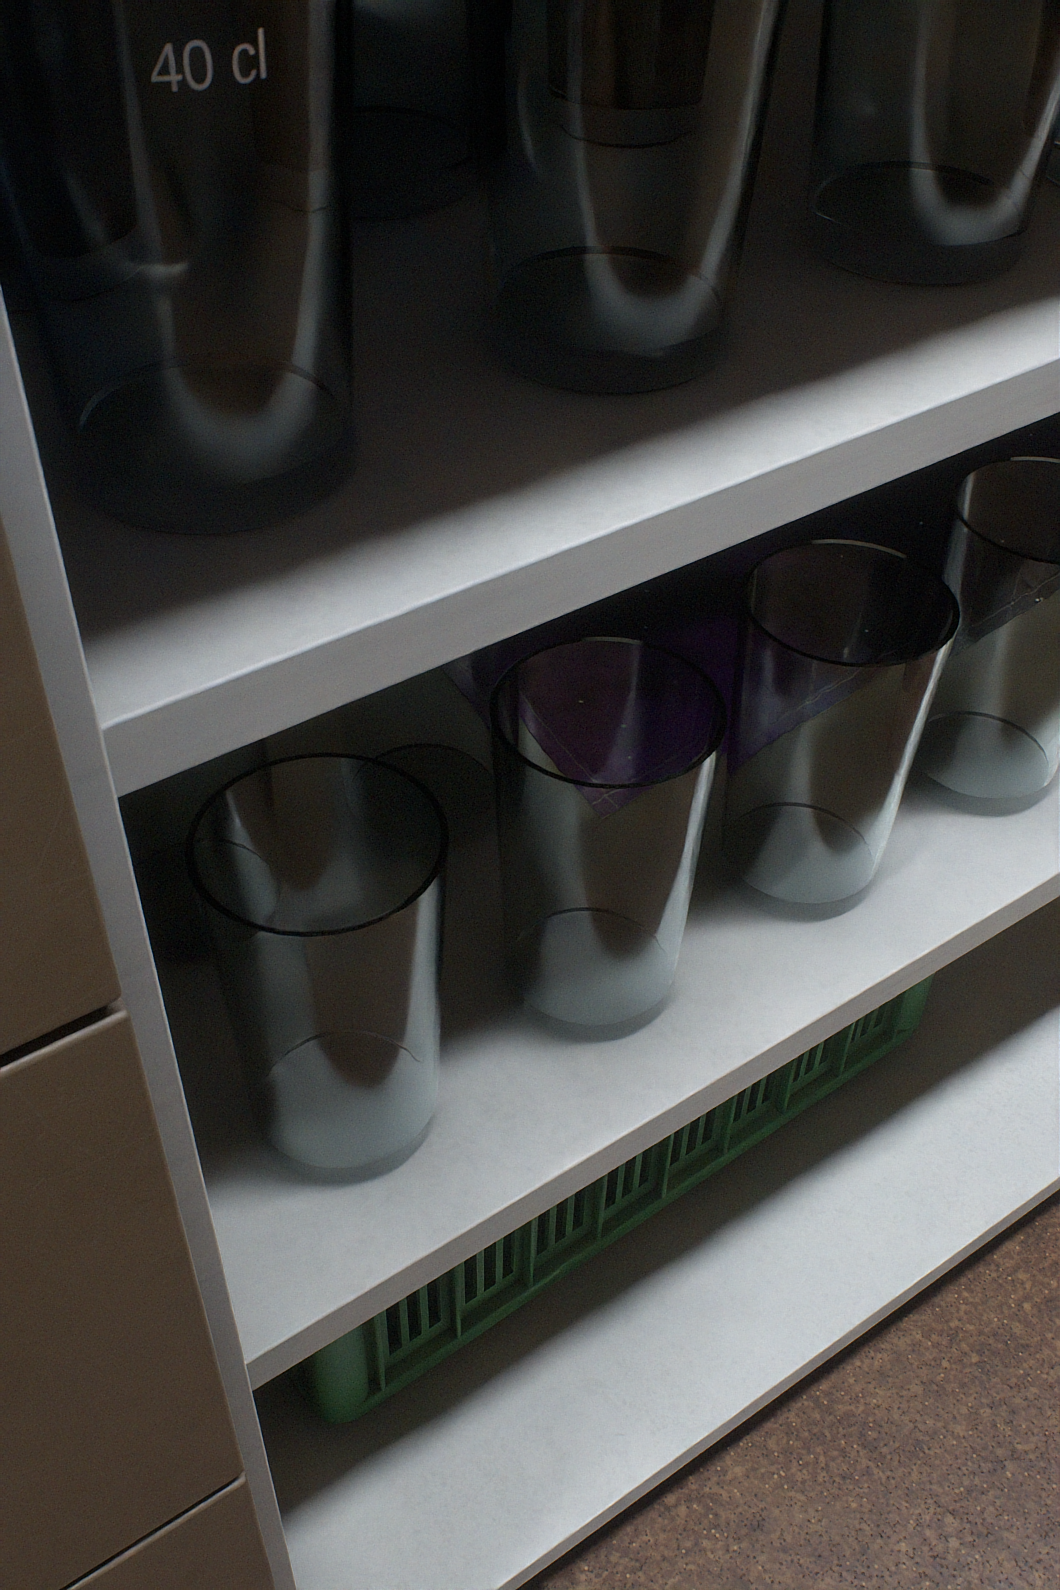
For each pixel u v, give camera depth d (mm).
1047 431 833
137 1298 332
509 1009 535
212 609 301
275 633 295
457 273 414
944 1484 815
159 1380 358
